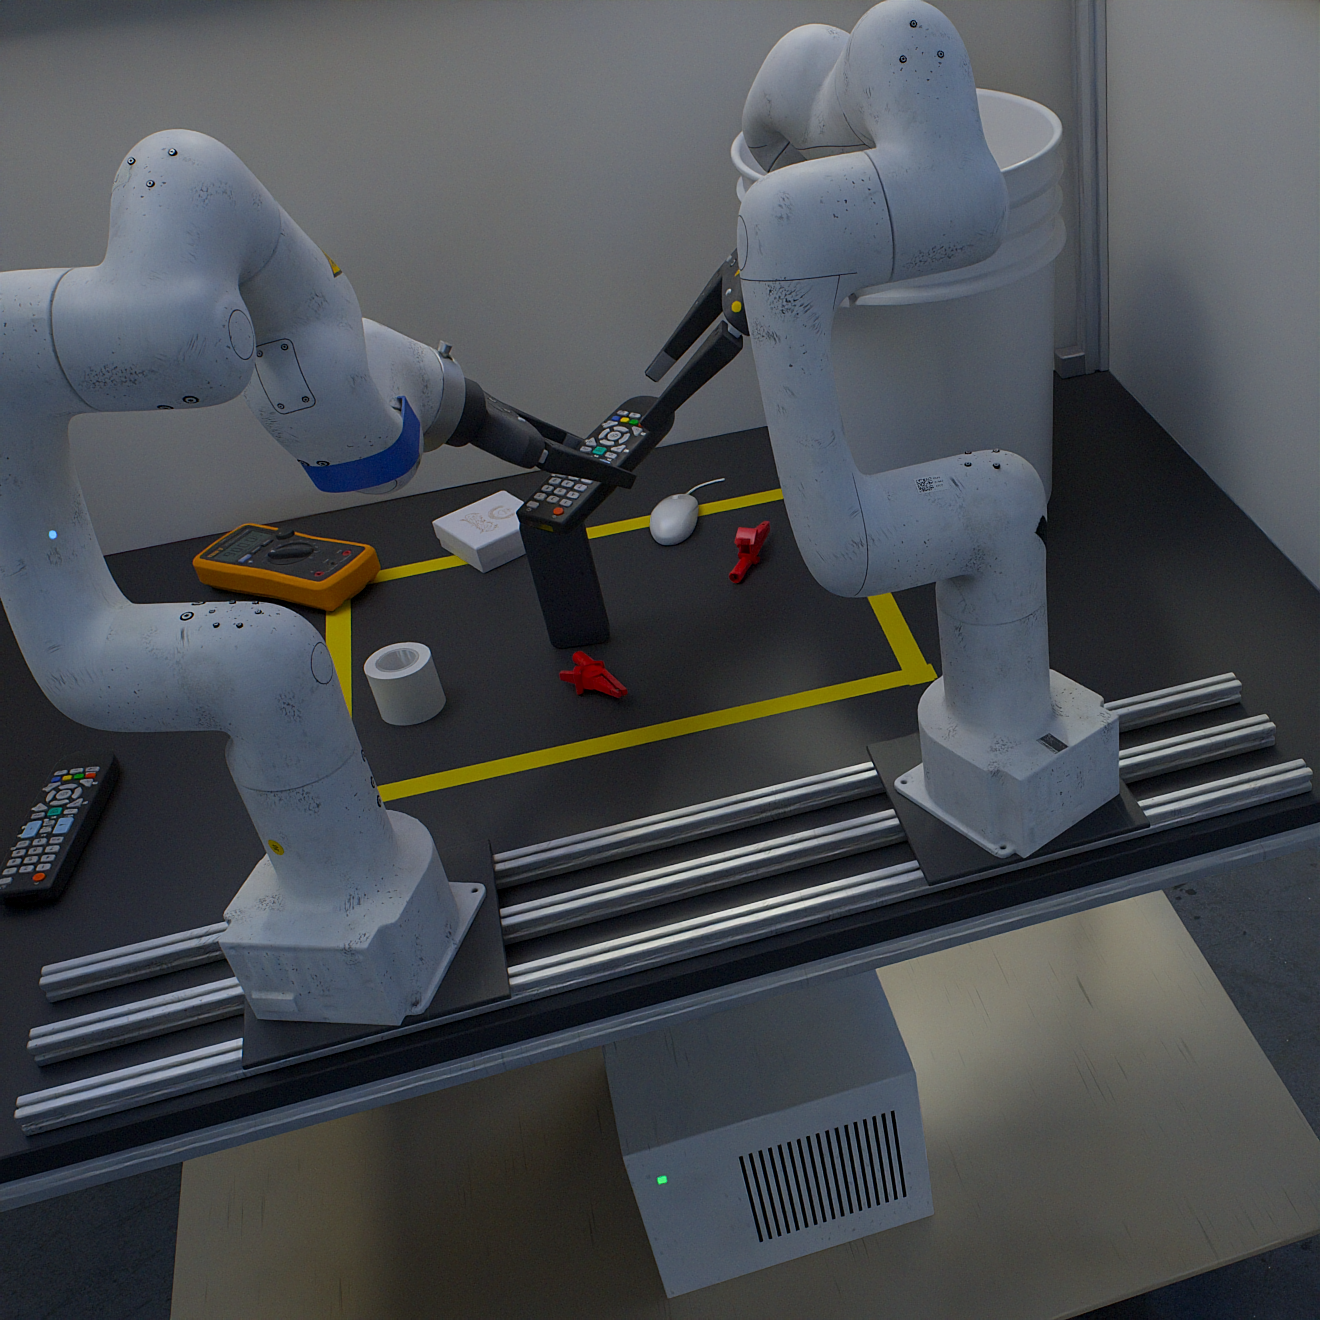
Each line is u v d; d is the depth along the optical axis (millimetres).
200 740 1401
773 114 1109
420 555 1635
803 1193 1672
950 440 1497
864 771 1291
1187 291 1623
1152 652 1433
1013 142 1544
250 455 1656
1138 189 1679
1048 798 1173
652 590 1559
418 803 1316
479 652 1488
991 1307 1676
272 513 1699
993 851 1188
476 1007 1101
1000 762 1156
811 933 1173
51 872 1240
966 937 1236
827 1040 1656
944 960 2076
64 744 1407
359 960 1046
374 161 1532
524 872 1229
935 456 1504
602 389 1737
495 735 1385
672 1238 1646
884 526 1044
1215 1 1412
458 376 1180
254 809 1027
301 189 1525
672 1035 1672
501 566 1609
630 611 1531
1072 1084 1904
